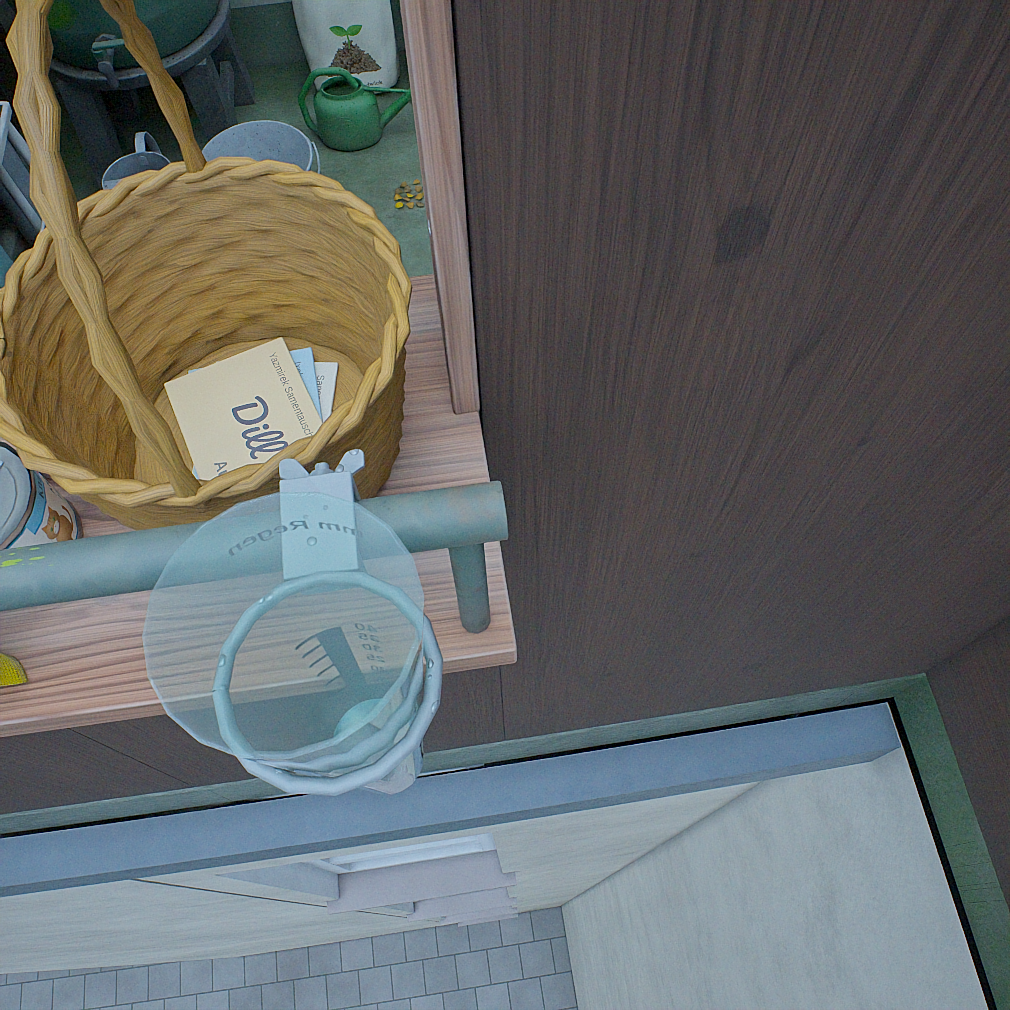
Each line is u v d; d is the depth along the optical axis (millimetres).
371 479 441
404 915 7239
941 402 591
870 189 395
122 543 325
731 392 538
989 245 444
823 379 540
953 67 339
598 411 534
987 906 1321
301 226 457
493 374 483
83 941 4406
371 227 412
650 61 318
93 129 1763
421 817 1477
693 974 3673
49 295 424
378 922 7888
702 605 912
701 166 368
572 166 358
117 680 441
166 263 470
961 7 315
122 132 2032
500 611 456
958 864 1395
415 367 526
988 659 1240
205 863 1510
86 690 438
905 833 1546
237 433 488
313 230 455
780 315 473
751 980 2738
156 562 323
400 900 4105
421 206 1904
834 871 1913
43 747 1025
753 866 2551
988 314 502
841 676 1343
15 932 3315
